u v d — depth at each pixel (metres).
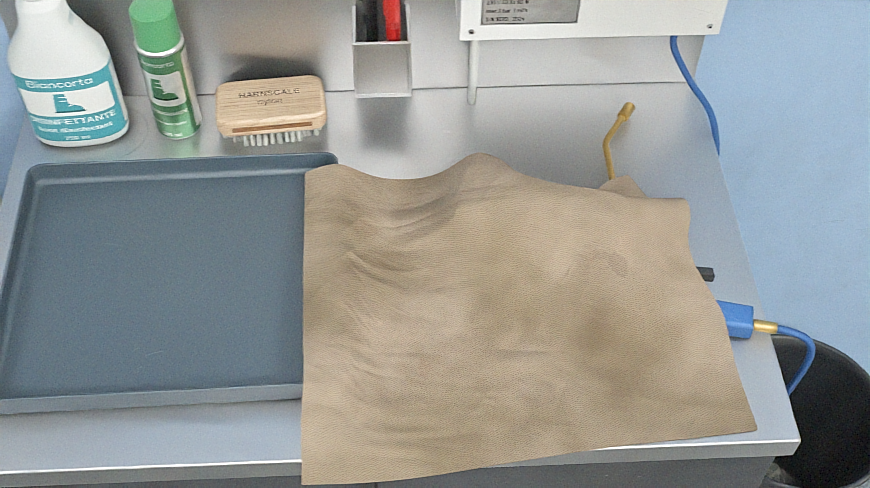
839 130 1.435
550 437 1.013
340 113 1.278
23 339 1.070
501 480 1.077
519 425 1.020
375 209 1.178
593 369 1.060
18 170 1.215
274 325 1.085
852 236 1.620
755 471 1.091
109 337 1.073
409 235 1.149
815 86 1.369
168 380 1.043
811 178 1.510
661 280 1.086
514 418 1.025
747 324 1.069
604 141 1.233
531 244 1.097
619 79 1.310
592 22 1.096
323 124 1.234
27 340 1.069
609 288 1.079
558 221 1.083
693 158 1.241
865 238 1.625
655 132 1.266
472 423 1.021
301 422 1.003
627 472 1.078
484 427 1.018
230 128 1.210
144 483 1.043
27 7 1.090
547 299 1.091
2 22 1.223
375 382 1.043
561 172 1.224
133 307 1.096
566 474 1.074
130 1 1.181
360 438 1.008
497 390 1.044
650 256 1.091
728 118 1.406
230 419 1.022
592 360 1.066
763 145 1.451
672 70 1.303
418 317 1.095
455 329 1.087
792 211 1.565
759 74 1.347
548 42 1.258
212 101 1.288
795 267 1.675
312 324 1.058
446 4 1.207
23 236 1.145
